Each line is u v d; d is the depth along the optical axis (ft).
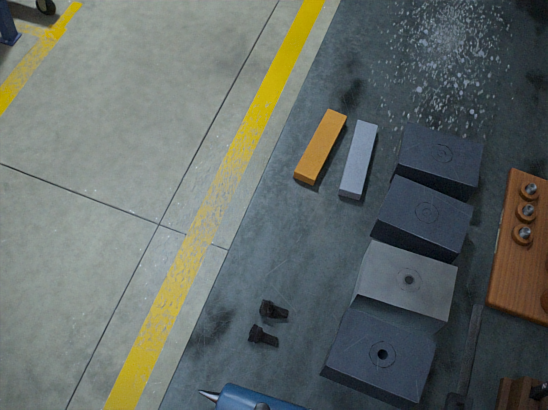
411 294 1.820
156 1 6.621
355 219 2.088
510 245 2.036
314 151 2.168
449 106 2.383
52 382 4.460
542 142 2.331
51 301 4.789
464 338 1.895
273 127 5.837
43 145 5.543
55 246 5.038
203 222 5.254
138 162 5.524
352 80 2.411
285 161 2.188
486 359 1.863
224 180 5.491
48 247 5.027
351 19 2.593
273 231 2.041
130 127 5.716
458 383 1.794
